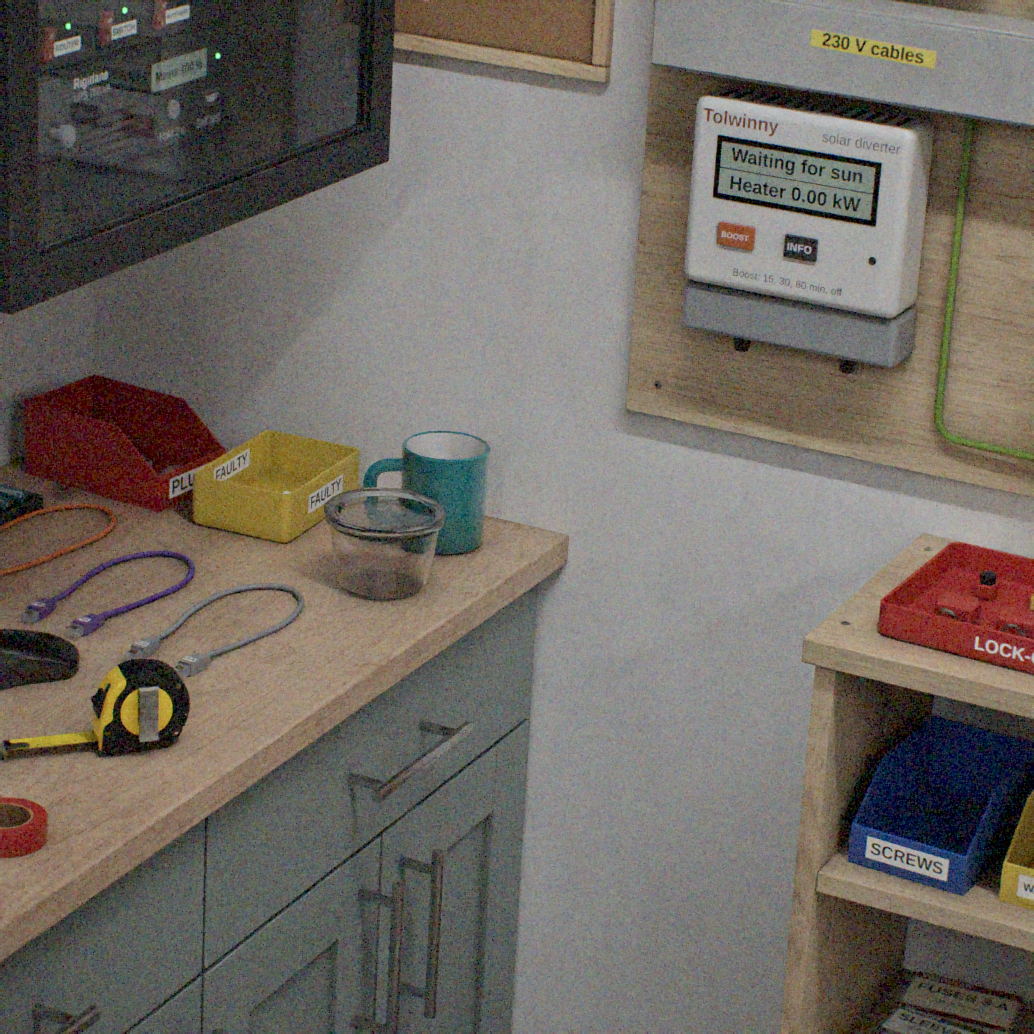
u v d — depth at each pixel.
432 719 2.751
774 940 2.914
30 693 2.482
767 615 2.812
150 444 2.993
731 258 2.634
